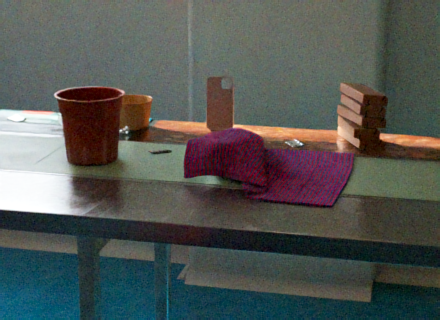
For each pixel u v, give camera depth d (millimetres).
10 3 3665
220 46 3327
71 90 2328
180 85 3597
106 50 3627
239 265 3525
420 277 3573
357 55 3229
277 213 1950
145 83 3626
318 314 3306
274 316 3288
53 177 2180
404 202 2022
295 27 3251
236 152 2142
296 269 3478
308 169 2231
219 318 3271
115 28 3596
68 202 2010
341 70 3254
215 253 3534
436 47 3350
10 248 3886
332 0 3200
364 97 2368
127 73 3632
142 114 2586
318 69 3271
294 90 3308
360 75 3244
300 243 1842
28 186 2114
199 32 3331
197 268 3566
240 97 3358
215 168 2149
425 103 3409
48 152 2375
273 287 3501
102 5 3585
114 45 3615
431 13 3324
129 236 1920
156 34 3566
